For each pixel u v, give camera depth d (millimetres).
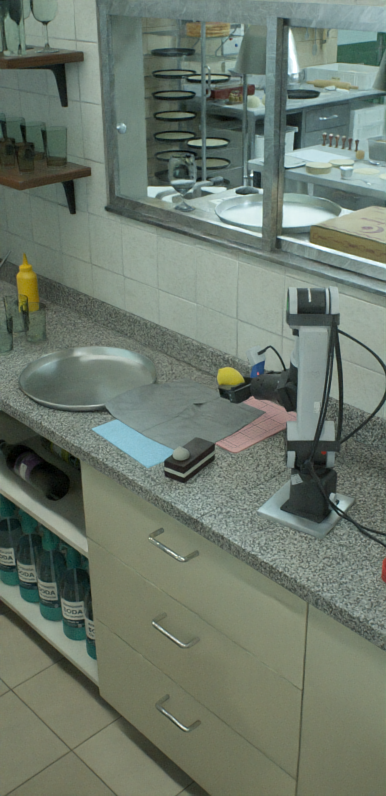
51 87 2472
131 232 2417
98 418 2117
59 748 2365
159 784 2261
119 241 2471
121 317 2545
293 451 1674
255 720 1852
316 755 1729
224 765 2011
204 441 1930
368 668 1528
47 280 2787
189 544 1820
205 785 2111
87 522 2121
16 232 2868
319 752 1718
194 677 1982
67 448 2041
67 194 2544
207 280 2248
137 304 2505
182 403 2177
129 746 2369
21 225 2831
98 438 2031
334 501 1716
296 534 1693
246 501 1795
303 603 1603
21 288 2703
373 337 1906
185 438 2017
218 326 2274
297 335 1706
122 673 2246
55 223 2681
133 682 2216
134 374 2330
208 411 2132
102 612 2218
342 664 1577
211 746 2027
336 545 1661
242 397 1910
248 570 1696
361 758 1625
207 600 1839
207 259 2222
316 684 1654
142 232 2381
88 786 2257
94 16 2240
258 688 1804
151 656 2101
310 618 1602
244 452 1968
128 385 2272
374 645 1497
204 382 2285
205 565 1801
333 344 1597
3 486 2519
